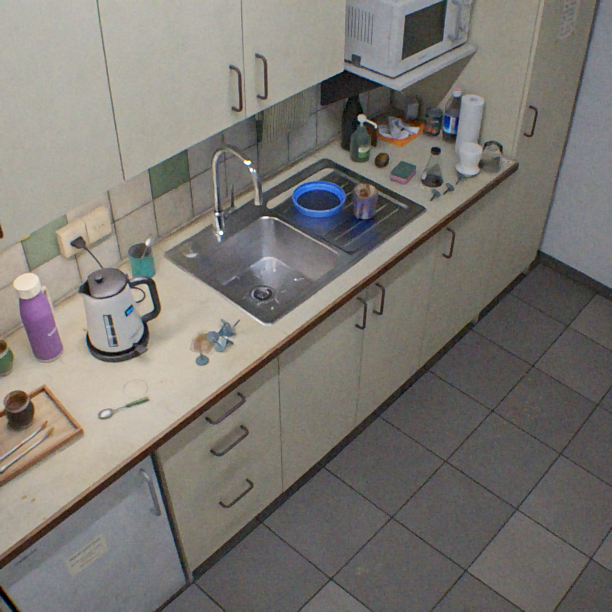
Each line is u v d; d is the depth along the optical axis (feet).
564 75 9.088
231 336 6.873
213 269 7.929
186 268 7.529
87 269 7.260
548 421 9.886
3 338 6.791
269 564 8.365
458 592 8.110
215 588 8.128
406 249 7.809
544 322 11.260
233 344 6.801
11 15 4.219
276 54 6.252
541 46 8.134
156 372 6.544
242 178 8.409
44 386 6.304
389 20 7.354
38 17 4.373
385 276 7.920
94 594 6.621
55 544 5.783
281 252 8.367
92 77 4.945
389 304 8.343
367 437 9.698
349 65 8.050
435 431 9.774
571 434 9.724
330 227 8.075
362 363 8.571
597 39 9.442
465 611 7.938
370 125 9.205
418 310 9.072
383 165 8.857
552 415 9.960
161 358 6.665
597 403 10.106
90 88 4.981
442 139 9.431
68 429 6.048
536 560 8.384
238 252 8.119
